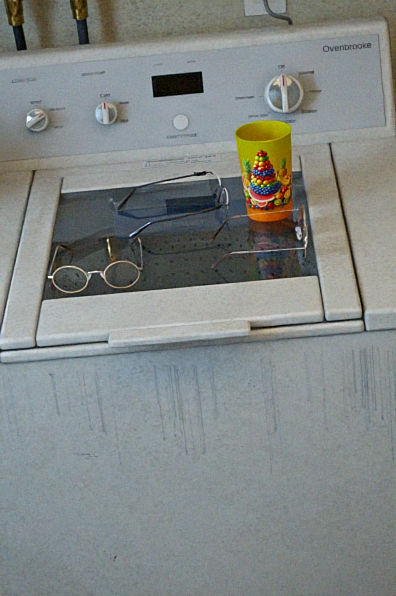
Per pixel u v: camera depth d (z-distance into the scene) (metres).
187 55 2.572
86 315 2.129
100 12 2.703
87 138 2.587
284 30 2.572
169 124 2.581
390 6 2.701
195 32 2.720
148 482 2.193
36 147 2.591
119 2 2.696
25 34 2.720
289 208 2.343
